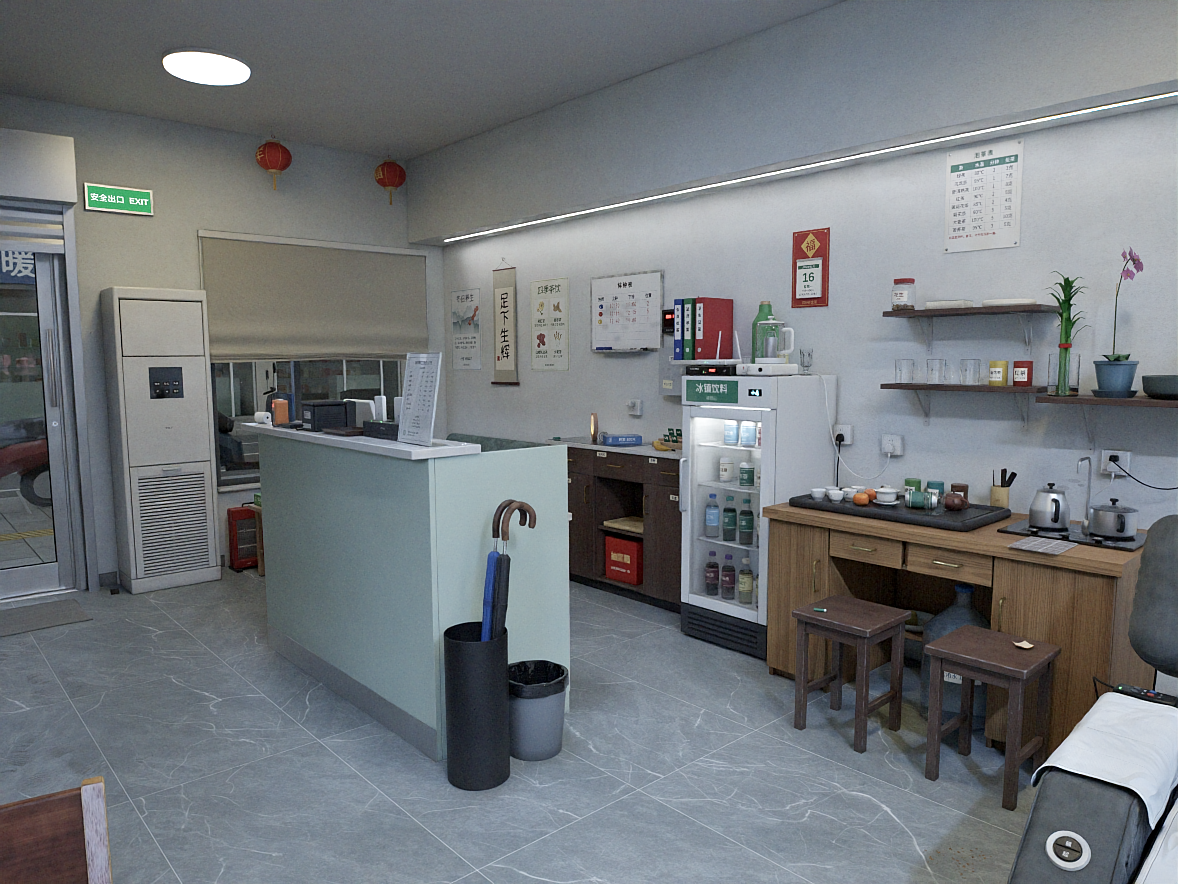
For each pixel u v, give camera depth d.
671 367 4.433
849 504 3.257
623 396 4.829
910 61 3.093
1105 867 1.411
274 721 2.992
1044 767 1.675
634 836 2.261
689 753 2.740
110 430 4.712
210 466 4.854
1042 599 2.572
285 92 4.366
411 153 5.700
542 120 4.736
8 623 4.097
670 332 4.466
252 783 2.548
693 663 3.555
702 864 2.131
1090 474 2.817
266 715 3.043
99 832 1.026
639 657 3.631
